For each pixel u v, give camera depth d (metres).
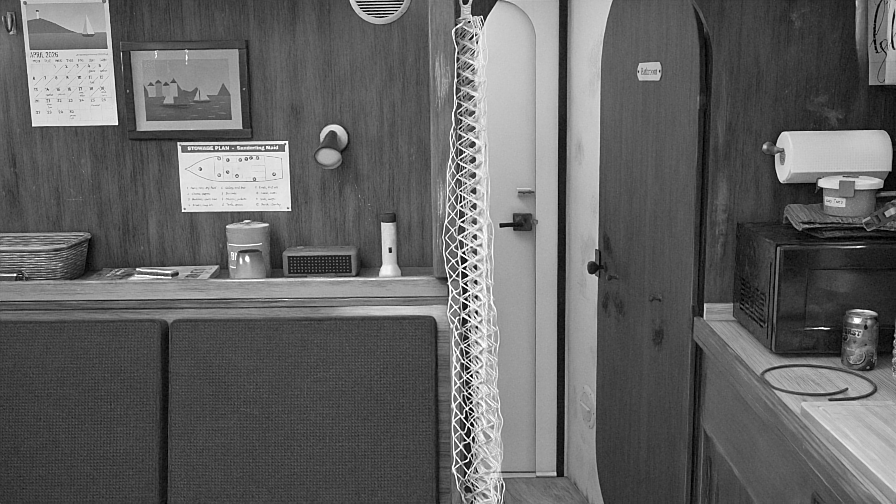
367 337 1.914
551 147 3.285
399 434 1.894
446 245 1.912
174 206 2.274
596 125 3.000
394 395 1.899
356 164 2.242
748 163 2.217
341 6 2.172
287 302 1.977
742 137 2.206
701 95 2.227
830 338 1.941
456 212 1.901
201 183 2.260
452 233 1.907
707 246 2.258
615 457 2.922
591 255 3.114
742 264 2.177
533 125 3.293
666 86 2.402
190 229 2.284
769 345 1.986
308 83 2.208
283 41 2.191
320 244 2.282
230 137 2.221
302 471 1.887
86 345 1.929
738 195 2.232
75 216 2.285
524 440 3.519
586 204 3.137
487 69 3.260
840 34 2.155
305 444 1.891
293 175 2.251
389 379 1.901
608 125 2.832
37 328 1.939
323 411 1.896
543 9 3.196
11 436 1.910
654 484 2.619
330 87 2.209
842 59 2.165
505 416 3.503
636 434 2.735
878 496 1.321
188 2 2.180
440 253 1.916
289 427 1.895
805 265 1.913
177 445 1.912
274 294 1.970
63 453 1.906
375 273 2.216
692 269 2.310
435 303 1.968
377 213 2.264
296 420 1.896
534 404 3.491
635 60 2.596
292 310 1.985
